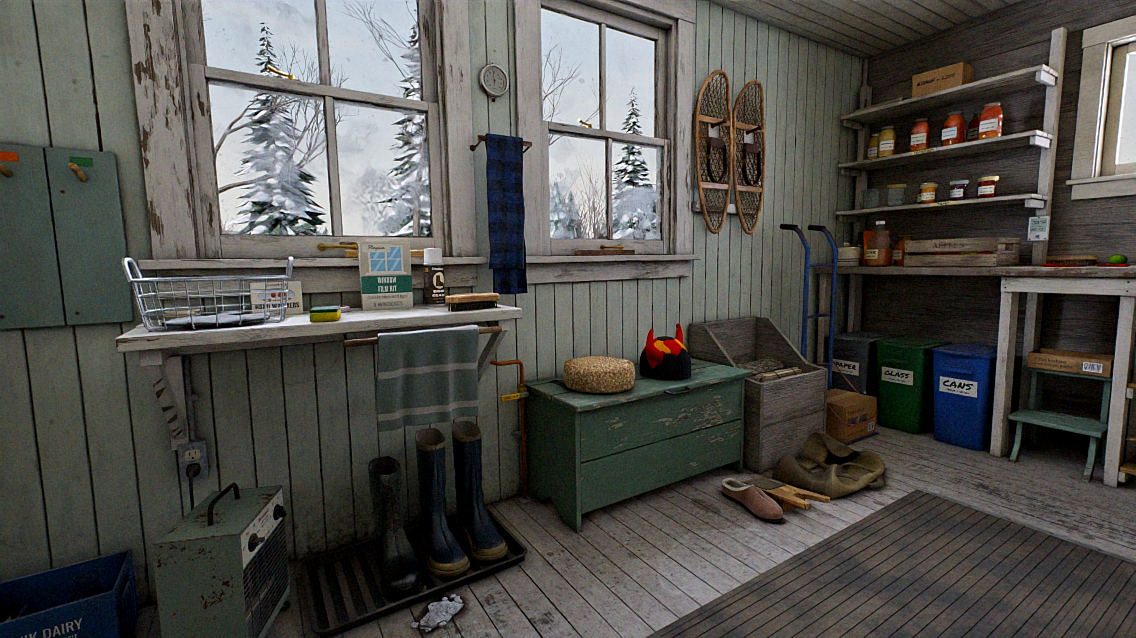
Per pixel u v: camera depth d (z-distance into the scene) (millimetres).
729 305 2604
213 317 1168
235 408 1466
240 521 1167
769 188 2704
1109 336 2298
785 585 1428
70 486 1291
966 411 2400
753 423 2166
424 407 1316
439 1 1690
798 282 2913
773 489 1916
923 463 2252
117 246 1287
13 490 1237
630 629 1271
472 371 1382
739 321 2617
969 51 2661
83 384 1288
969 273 2317
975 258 2315
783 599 1370
